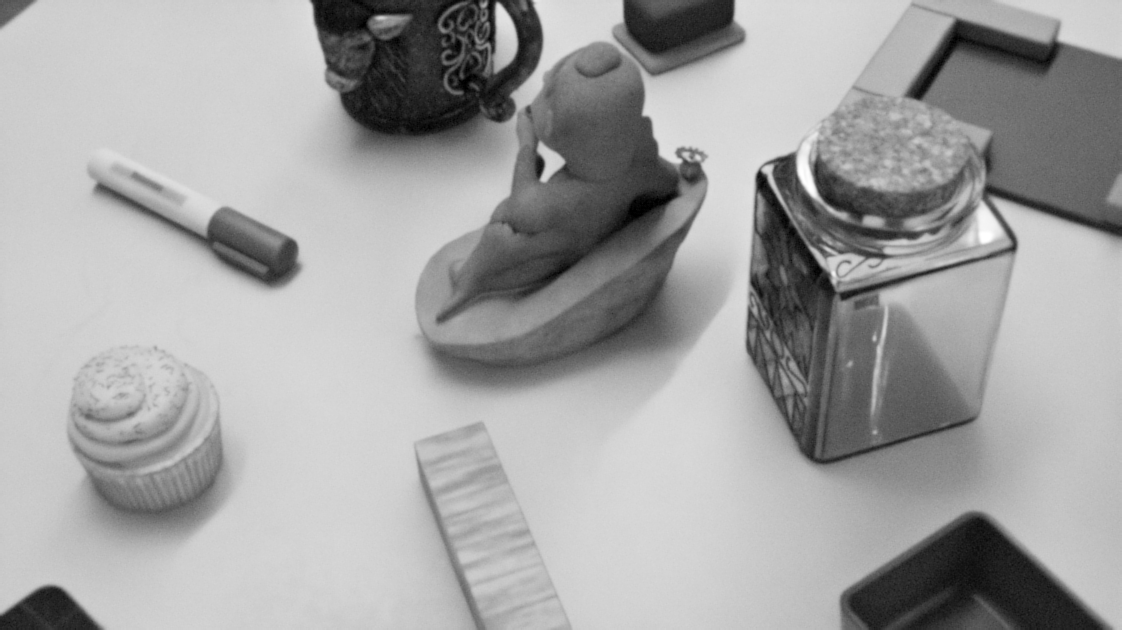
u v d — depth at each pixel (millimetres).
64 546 657
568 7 893
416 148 817
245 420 699
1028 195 764
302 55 874
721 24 854
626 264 689
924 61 816
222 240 760
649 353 715
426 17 770
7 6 2326
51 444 694
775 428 682
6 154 829
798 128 814
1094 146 786
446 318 704
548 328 693
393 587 636
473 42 801
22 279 765
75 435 647
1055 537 638
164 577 644
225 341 731
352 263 762
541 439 684
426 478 644
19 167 821
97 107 852
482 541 620
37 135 838
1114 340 707
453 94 812
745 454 673
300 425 695
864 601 587
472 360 717
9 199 805
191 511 666
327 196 795
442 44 783
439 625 623
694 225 769
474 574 610
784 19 876
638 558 640
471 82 807
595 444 681
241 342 730
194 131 834
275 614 630
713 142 810
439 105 812
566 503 660
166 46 885
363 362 719
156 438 642
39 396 714
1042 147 787
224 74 866
